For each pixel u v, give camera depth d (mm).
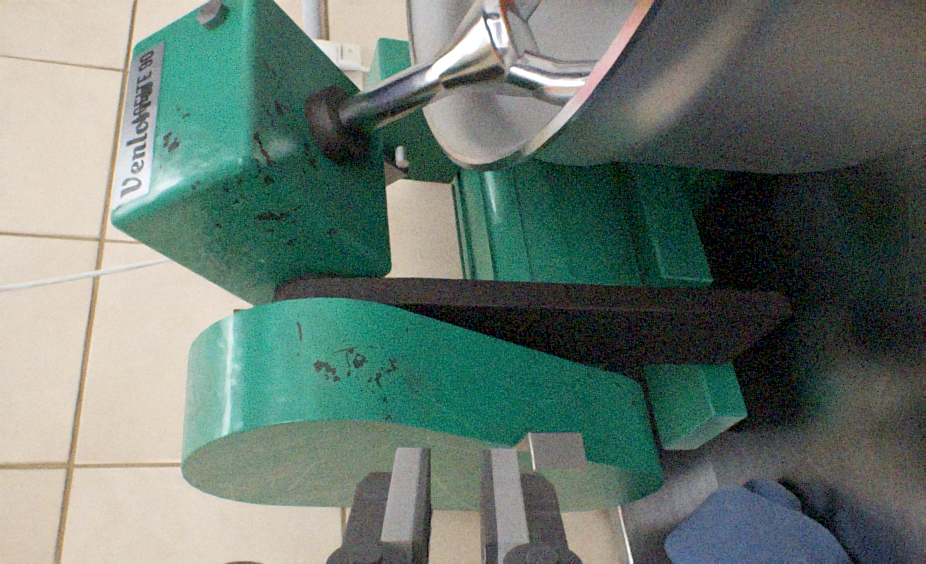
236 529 595
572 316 471
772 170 395
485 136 429
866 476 518
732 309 492
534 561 118
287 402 363
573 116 281
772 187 620
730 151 351
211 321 674
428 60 417
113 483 587
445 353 417
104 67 779
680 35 258
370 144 496
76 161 715
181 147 394
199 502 597
